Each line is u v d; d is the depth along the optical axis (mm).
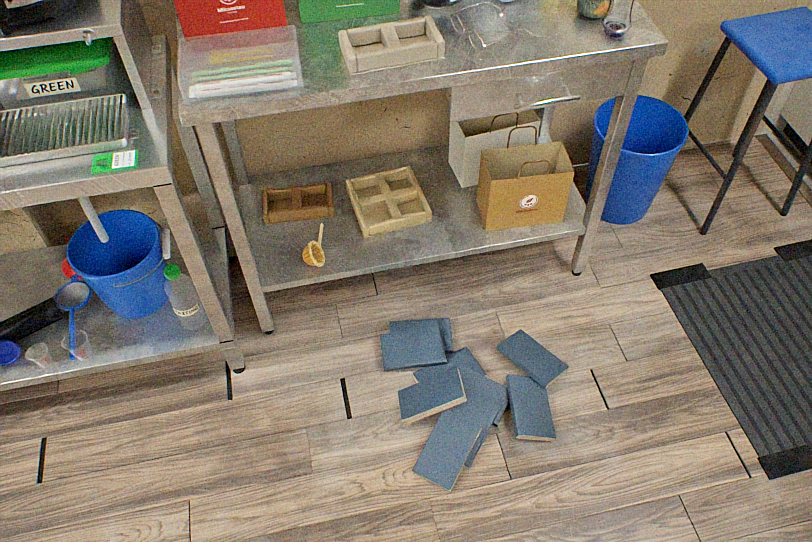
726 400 1909
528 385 1904
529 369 1918
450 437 1802
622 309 2105
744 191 2402
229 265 2228
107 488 1782
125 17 1372
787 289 2137
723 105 2419
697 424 1871
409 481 1784
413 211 2051
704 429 1862
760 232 2287
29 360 1821
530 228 2010
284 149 2144
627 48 1493
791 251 2227
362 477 1792
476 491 1766
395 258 1947
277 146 2129
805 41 1919
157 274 1827
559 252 2245
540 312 2102
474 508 1740
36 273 2000
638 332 2054
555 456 1821
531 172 2020
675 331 2054
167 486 1784
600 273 2190
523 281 2175
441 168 2167
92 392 1953
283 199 2087
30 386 1967
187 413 1909
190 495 1768
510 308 2112
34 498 1769
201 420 1896
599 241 2271
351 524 1719
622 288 2153
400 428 1874
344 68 1459
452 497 1757
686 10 2071
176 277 1723
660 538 1689
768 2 2115
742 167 2475
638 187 2152
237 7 1494
